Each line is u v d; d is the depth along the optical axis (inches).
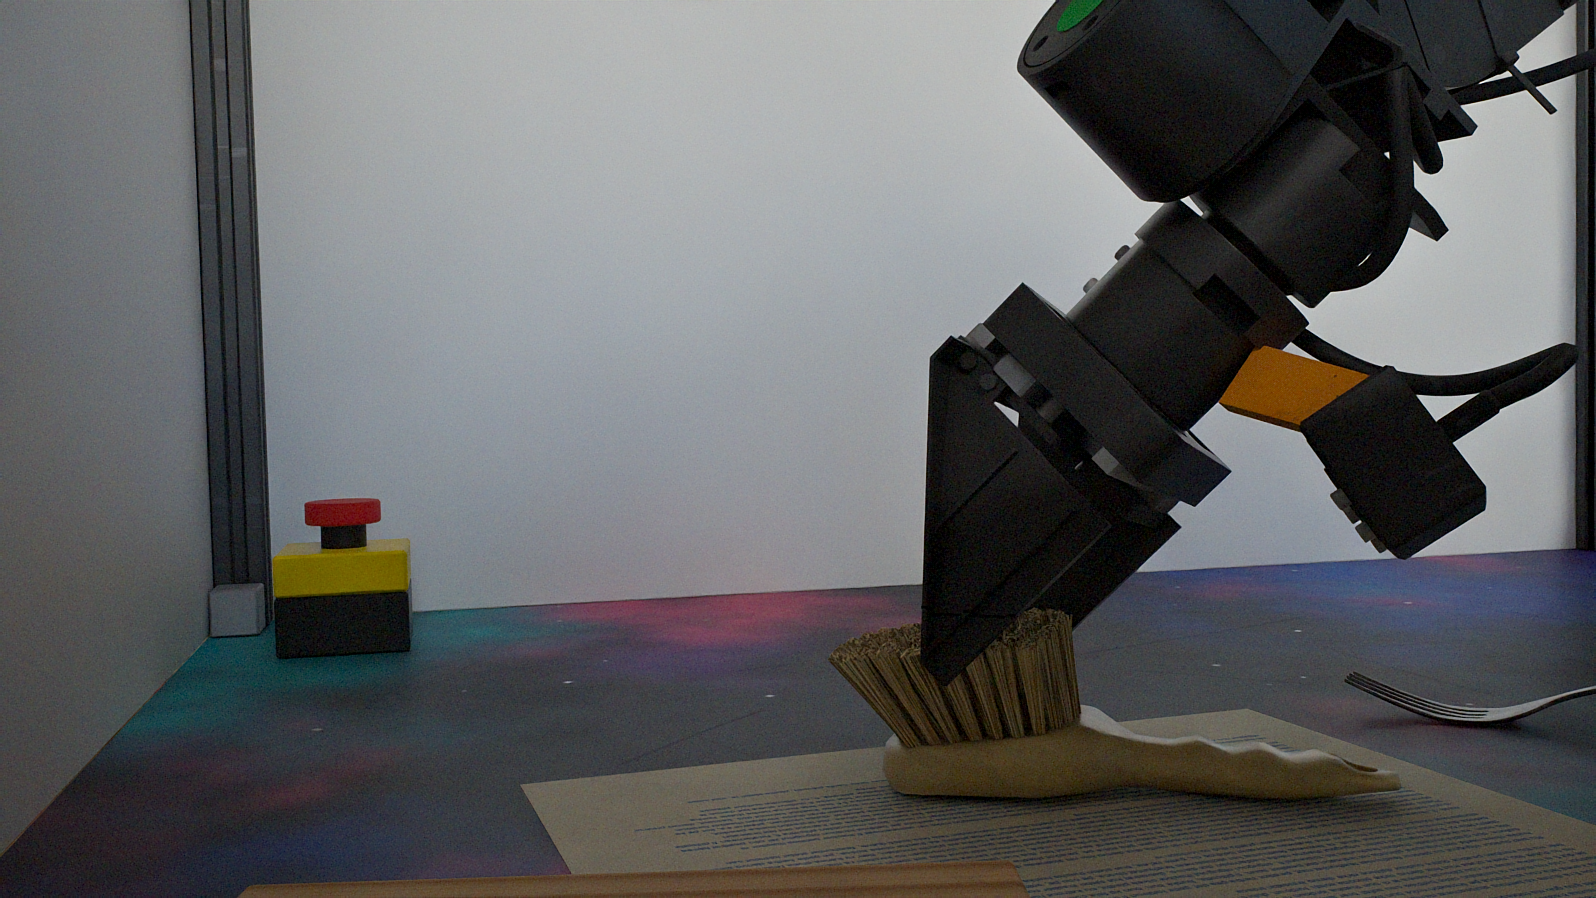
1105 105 17.93
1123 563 21.54
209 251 35.00
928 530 18.83
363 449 37.06
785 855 17.75
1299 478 42.56
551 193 37.78
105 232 25.34
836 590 39.56
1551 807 18.97
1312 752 19.49
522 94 37.53
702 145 38.55
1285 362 18.88
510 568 37.94
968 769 19.49
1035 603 22.00
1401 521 17.36
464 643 32.83
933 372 18.77
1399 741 22.45
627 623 35.00
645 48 38.14
